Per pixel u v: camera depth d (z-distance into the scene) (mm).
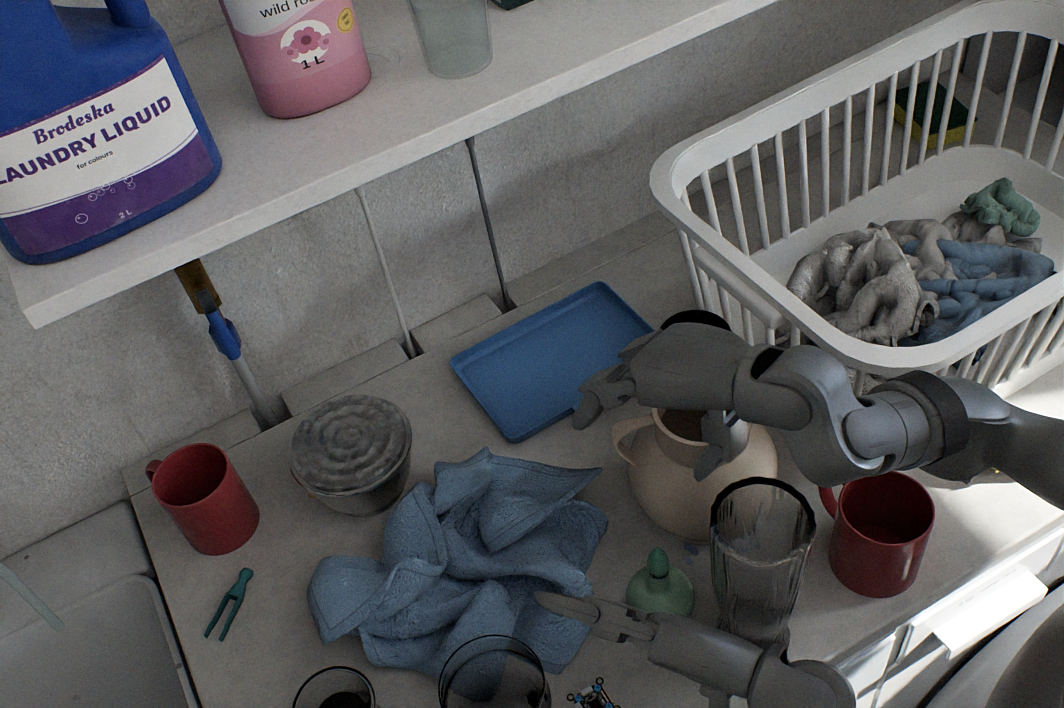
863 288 1032
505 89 770
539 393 1155
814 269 1082
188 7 878
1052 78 1529
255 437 1178
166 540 1100
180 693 1288
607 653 942
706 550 997
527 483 1072
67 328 1024
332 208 1086
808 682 706
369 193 1097
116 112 658
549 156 1188
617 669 930
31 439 1091
